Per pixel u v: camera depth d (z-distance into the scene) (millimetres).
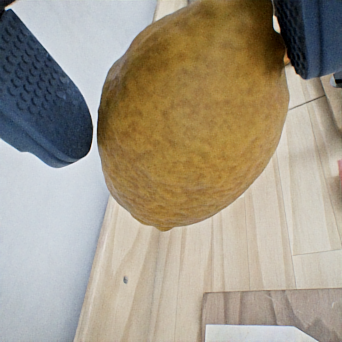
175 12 97
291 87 404
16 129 96
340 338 220
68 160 113
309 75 85
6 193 295
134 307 338
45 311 289
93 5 509
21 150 105
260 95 91
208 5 87
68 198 350
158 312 349
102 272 319
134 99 93
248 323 266
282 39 98
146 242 386
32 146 103
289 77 416
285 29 92
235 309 279
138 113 93
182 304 335
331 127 335
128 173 108
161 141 93
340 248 266
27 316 275
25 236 297
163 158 95
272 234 312
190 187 103
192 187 103
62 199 343
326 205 293
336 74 331
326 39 74
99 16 513
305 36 74
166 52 88
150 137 94
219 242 347
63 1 452
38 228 310
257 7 84
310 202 305
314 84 382
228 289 311
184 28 88
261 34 88
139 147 97
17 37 103
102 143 116
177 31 89
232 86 86
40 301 289
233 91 87
